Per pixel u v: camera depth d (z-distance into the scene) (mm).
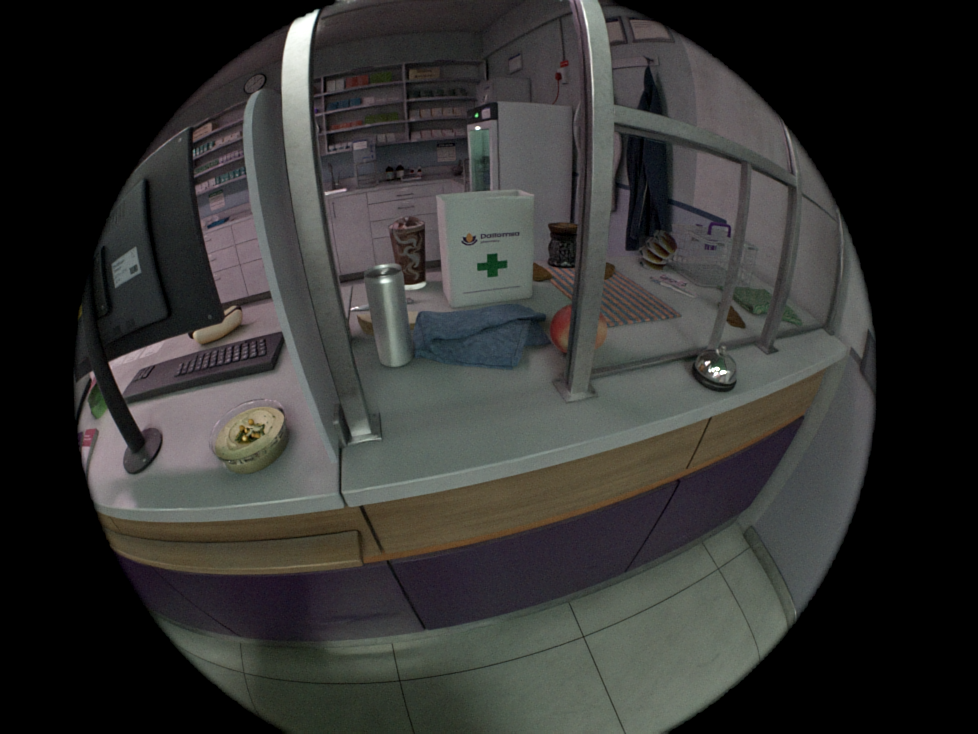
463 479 425
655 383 532
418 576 666
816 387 757
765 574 975
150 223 301
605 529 747
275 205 274
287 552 485
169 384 545
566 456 450
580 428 464
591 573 908
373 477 411
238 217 2857
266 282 3180
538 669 885
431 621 851
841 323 638
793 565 824
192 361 604
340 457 442
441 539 598
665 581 1081
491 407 504
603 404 499
